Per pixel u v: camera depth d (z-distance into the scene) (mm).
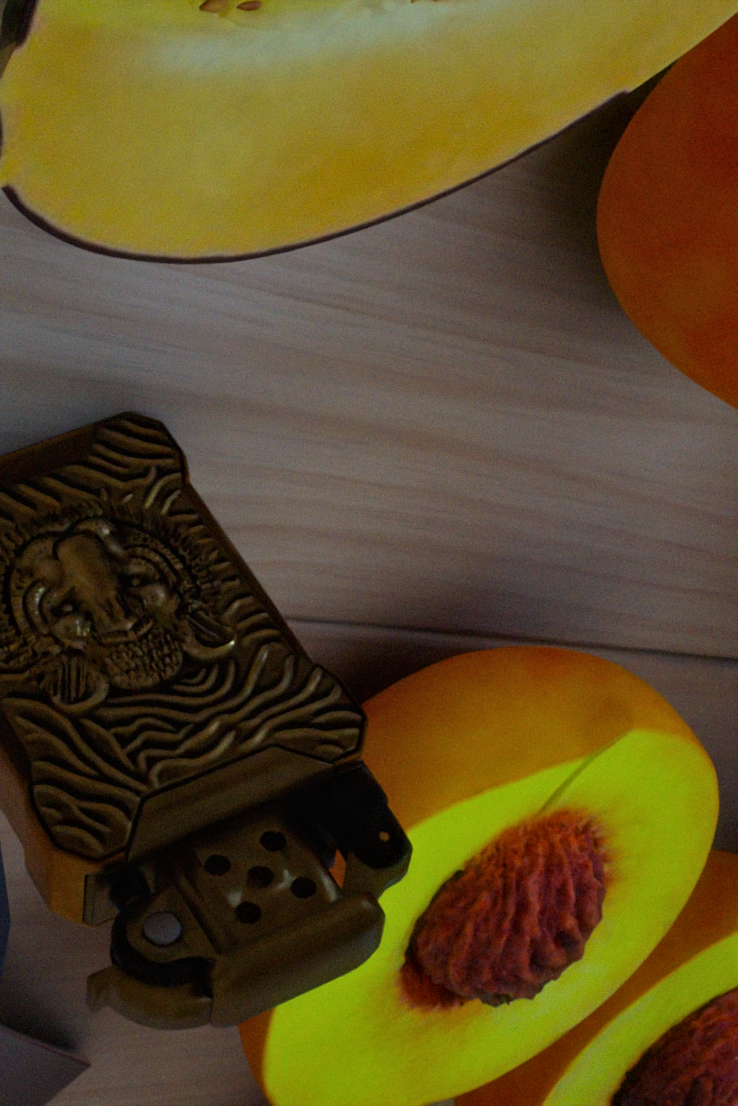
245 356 310
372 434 335
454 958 362
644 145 300
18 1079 392
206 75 217
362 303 314
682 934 430
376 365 325
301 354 315
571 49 240
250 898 267
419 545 360
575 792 360
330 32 221
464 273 321
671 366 362
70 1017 404
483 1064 395
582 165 318
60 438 302
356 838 276
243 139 225
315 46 221
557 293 335
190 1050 435
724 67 295
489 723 356
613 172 305
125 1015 265
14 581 285
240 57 218
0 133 209
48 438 301
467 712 356
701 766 373
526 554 377
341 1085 378
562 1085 425
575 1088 429
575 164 317
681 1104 447
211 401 312
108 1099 432
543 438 358
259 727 278
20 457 300
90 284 286
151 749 275
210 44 214
